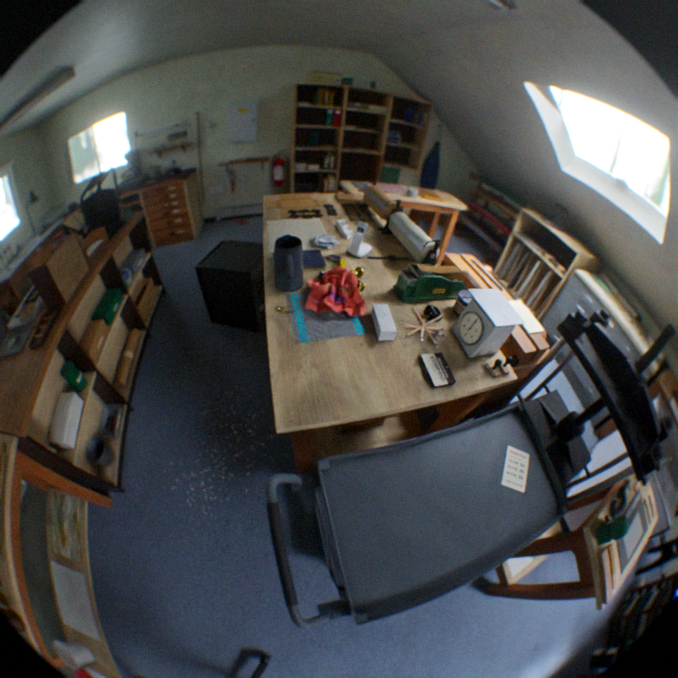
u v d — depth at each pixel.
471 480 0.630
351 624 0.808
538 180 1.997
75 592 0.429
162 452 1.330
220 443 1.433
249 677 0.495
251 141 2.658
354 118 2.646
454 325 0.926
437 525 0.549
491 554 0.476
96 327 1.187
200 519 1.118
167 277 2.455
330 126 2.492
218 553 1.010
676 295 0.705
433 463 0.667
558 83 0.570
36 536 0.605
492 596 0.841
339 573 0.687
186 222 2.753
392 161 3.103
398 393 0.745
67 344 0.904
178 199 2.496
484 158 2.782
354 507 0.582
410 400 0.732
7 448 0.389
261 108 2.331
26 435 0.474
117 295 1.410
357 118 2.650
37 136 1.032
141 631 0.527
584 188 1.300
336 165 2.924
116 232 1.389
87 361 1.030
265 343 1.968
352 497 0.599
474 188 3.698
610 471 0.818
